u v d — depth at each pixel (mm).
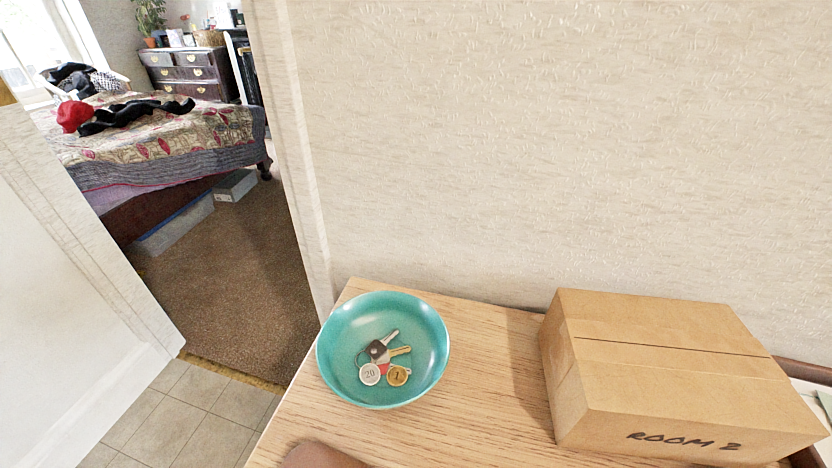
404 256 481
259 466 288
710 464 281
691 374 269
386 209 438
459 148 359
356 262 518
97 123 1581
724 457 269
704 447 262
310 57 341
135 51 3279
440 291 505
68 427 868
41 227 768
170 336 1192
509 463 292
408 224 443
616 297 344
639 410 245
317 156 417
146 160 1445
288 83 348
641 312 326
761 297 360
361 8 299
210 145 1763
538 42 277
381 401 326
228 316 1386
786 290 345
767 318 374
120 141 1430
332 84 353
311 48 335
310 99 371
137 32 3259
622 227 359
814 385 332
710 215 322
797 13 216
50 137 1498
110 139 1542
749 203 304
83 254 860
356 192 435
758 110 258
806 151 264
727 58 244
